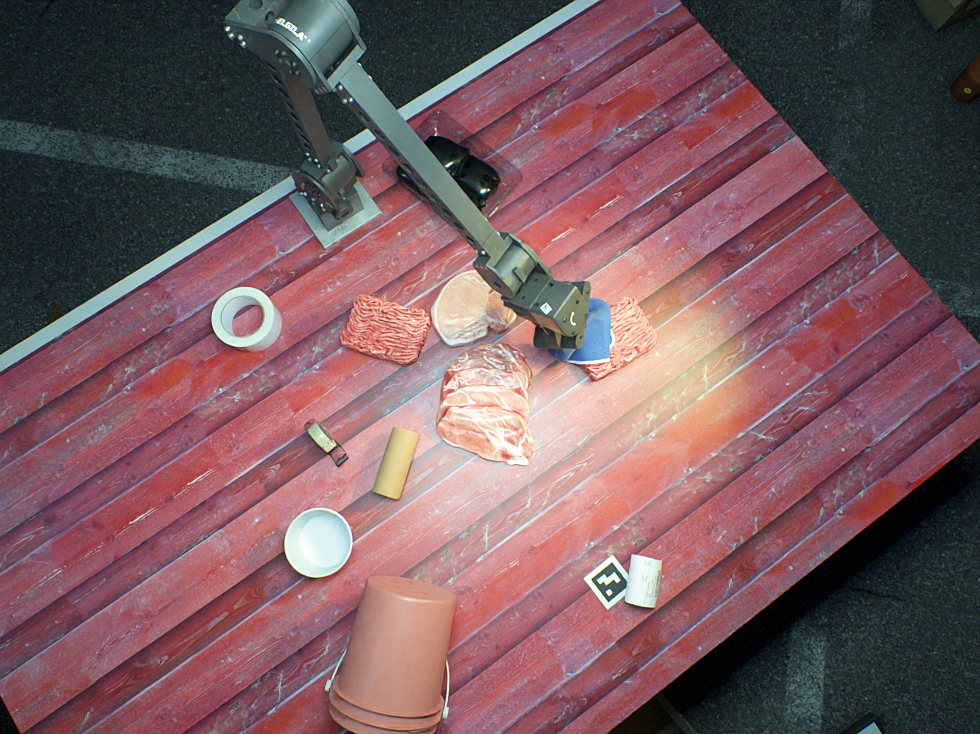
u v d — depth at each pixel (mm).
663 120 1275
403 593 944
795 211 1241
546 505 1128
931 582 1917
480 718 1060
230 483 1129
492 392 1113
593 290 1205
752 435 1156
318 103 2202
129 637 1078
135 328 1181
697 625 1092
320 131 944
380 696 904
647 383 1172
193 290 1197
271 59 703
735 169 1257
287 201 1233
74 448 1138
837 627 1889
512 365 1149
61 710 1055
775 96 2226
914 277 1217
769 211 1240
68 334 1178
